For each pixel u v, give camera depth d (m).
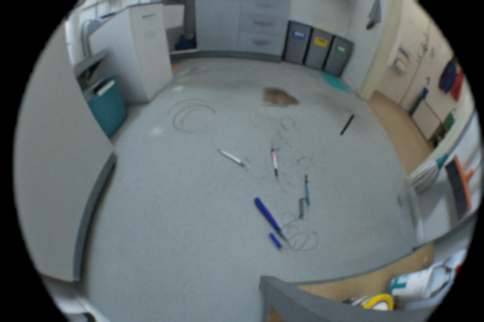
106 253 0.257
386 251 0.311
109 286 0.195
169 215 0.370
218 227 0.368
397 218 0.383
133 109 0.658
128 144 0.506
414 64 0.693
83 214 0.249
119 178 0.413
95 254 0.238
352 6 0.594
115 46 0.349
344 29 0.915
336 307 0.066
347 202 0.428
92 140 0.278
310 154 0.535
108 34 0.268
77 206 0.218
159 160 0.472
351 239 0.353
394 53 0.559
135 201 0.377
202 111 0.640
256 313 0.240
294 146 0.551
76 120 0.194
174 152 0.496
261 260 0.325
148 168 0.450
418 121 1.046
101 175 0.347
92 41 0.245
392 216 0.390
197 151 0.505
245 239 0.355
